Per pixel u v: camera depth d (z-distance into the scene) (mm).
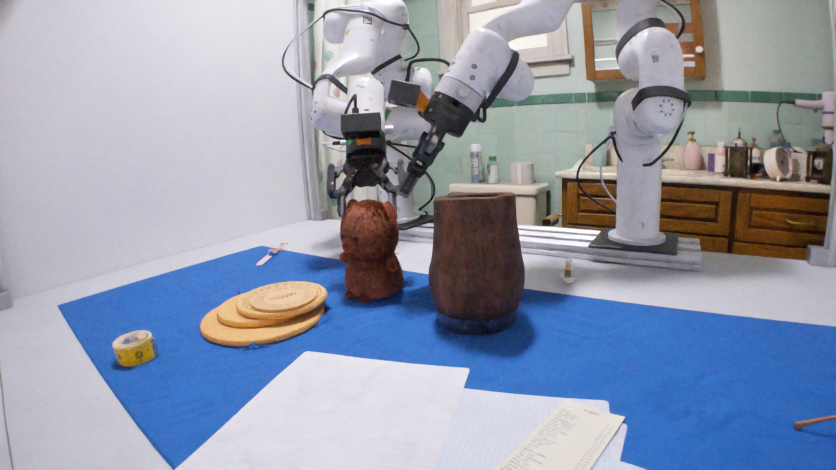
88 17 764
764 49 1312
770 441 259
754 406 308
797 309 481
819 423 259
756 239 1146
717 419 304
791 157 1165
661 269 723
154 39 929
